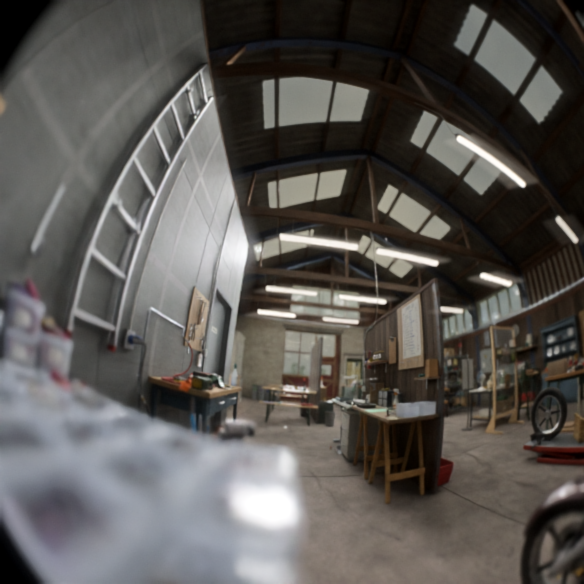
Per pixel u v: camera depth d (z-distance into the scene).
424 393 2.027
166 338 1.703
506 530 0.544
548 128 1.693
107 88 0.487
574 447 0.633
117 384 0.997
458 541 0.701
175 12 0.604
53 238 0.457
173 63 0.930
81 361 0.685
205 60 1.324
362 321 10.845
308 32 2.245
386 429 1.822
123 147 0.815
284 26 2.041
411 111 3.745
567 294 2.829
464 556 0.546
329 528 1.151
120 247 1.008
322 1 1.714
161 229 1.476
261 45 2.068
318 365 5.866
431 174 4.776
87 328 0.750
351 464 2.519
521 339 4.575
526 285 4.534
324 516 1.317
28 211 0.267
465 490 1.307
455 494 1.305
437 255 6.931
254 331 10.114
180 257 1.874
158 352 1.563
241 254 4.306
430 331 2.081
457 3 1.127
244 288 10.629
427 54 2.437
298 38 2.146
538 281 3.993
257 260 8.693
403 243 7.535
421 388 2.100
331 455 2.892
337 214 7.442
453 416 5.154
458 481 1.529
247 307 10.432
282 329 10.291
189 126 1.495
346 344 10.412
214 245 2.768
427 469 1.653
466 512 0.976
